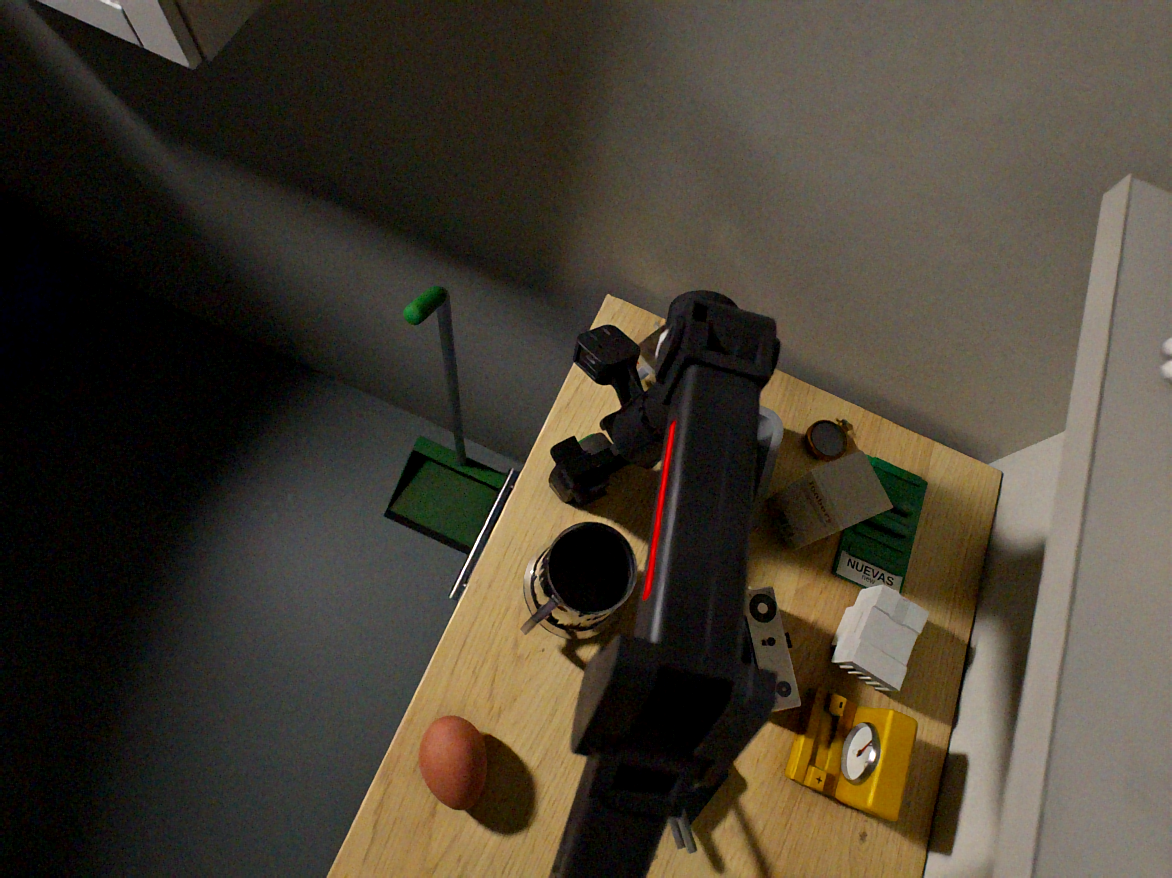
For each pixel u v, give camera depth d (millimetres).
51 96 991
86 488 1505
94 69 881
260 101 799
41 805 1306
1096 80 427
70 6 591
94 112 981
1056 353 642
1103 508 361
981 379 717
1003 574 732
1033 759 320
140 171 1090
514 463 1650
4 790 1306
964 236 569
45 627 1406
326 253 1081
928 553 761
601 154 656
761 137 566
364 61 673
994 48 435
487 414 1440
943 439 842
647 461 600
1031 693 338
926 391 773
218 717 1393
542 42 570
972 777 649
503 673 663
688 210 675
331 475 1584
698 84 545
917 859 655
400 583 1525
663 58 537
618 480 742
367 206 909
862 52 471
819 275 681
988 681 684
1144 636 340
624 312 812
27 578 1431
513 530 710
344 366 1546
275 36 692
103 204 1276
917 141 512
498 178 750
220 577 1481
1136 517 362
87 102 964
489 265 917
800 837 649
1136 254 424
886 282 652
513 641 674
